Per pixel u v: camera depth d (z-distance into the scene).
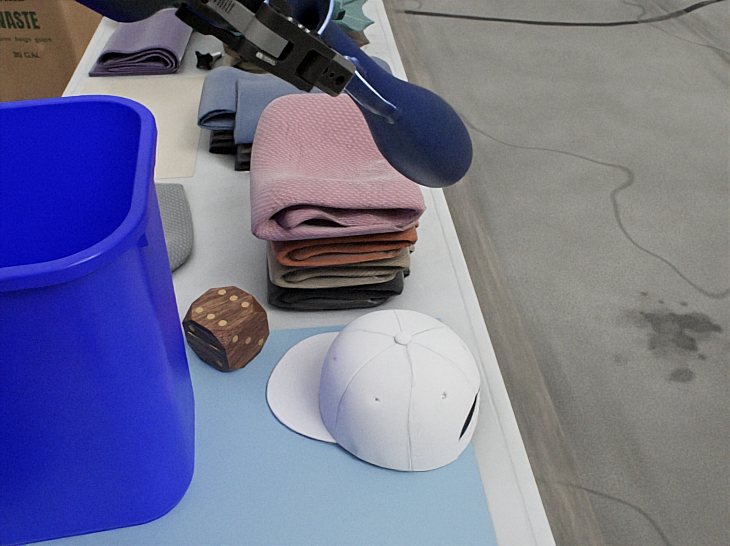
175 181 1.214
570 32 3.572
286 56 0.313
